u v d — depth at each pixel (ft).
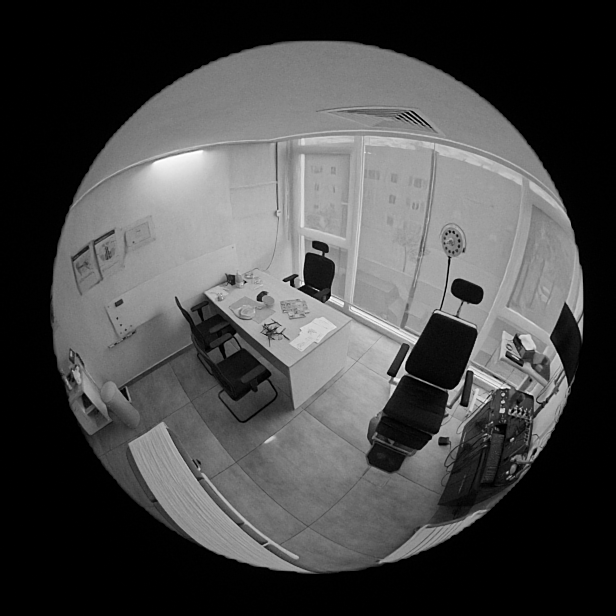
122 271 5.733
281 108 2.761
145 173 4.856
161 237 6.556
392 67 0.862
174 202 6.349
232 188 8.054
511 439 2.916
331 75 1.330
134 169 4.395
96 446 3.440
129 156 2.686
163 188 5.736
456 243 4.377
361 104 2.414
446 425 6.471
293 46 0.551
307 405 7.540
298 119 3.787
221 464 5.393
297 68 1.123
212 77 0.904
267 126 4.364
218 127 3.473
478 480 2.727
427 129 3.193
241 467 5.427
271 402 7.501
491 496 2.415
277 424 6.863
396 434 4.819
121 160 2.556
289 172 9.810
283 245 11.734
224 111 2.360
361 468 5.562
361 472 5.446
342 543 3.299
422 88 1.194
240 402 7.467
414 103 1.826
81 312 4.490
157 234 6.377
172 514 2.156
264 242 10.723
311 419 7.079
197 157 6.088
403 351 5.400
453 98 1.104
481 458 3.441
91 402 4.308
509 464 2.456
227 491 4.625
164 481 3.000
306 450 6.122
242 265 10.322
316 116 3.509
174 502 2.563
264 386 8.134
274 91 1.825
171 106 1.256
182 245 7.383
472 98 0.779
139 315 6.823
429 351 5.039
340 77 1.375
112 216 4.568
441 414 4.605
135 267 6.136
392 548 2.749
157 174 5.261
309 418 7.110
